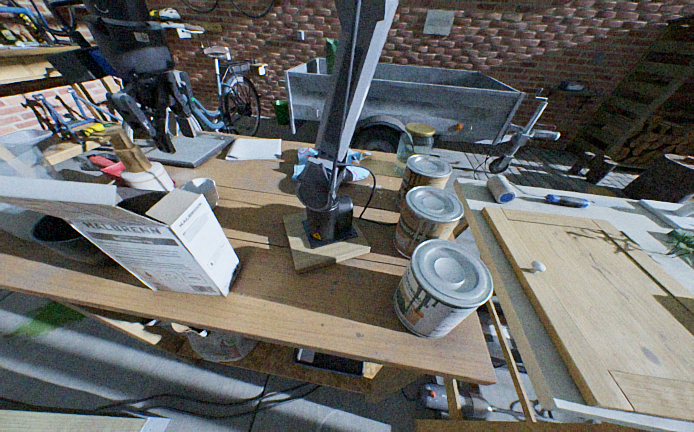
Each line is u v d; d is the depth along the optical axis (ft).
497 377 3.175
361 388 2.485
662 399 1.007
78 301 1.082
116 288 1.114
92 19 0.793
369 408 2.842
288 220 1.482
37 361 3.024
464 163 8.332
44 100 6.376
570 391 1.064
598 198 2.395
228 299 1.102
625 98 8.275
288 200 1.734
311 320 1.046
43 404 2.704
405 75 8.195
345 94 0.650
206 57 9.659
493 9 7.257
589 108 8.725
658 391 1.030
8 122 6.294
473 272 0.876
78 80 0.926
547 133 7.217
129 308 1.043
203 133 2.496
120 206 0.917
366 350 0.963
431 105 5.790
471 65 8.375
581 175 8.124
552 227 1.903
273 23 8.446
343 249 1.317
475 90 5.348
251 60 9.112
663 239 1.942
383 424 2.735
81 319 3.453
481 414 2.670
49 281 1.122
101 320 1.841
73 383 2.869
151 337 2.269
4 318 3.409
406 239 1.281
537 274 1.502
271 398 2.864
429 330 0.949
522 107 9.063
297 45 8.815
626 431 1.146
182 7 8.563
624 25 7.041
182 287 1.060
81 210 0.614
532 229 1.869
